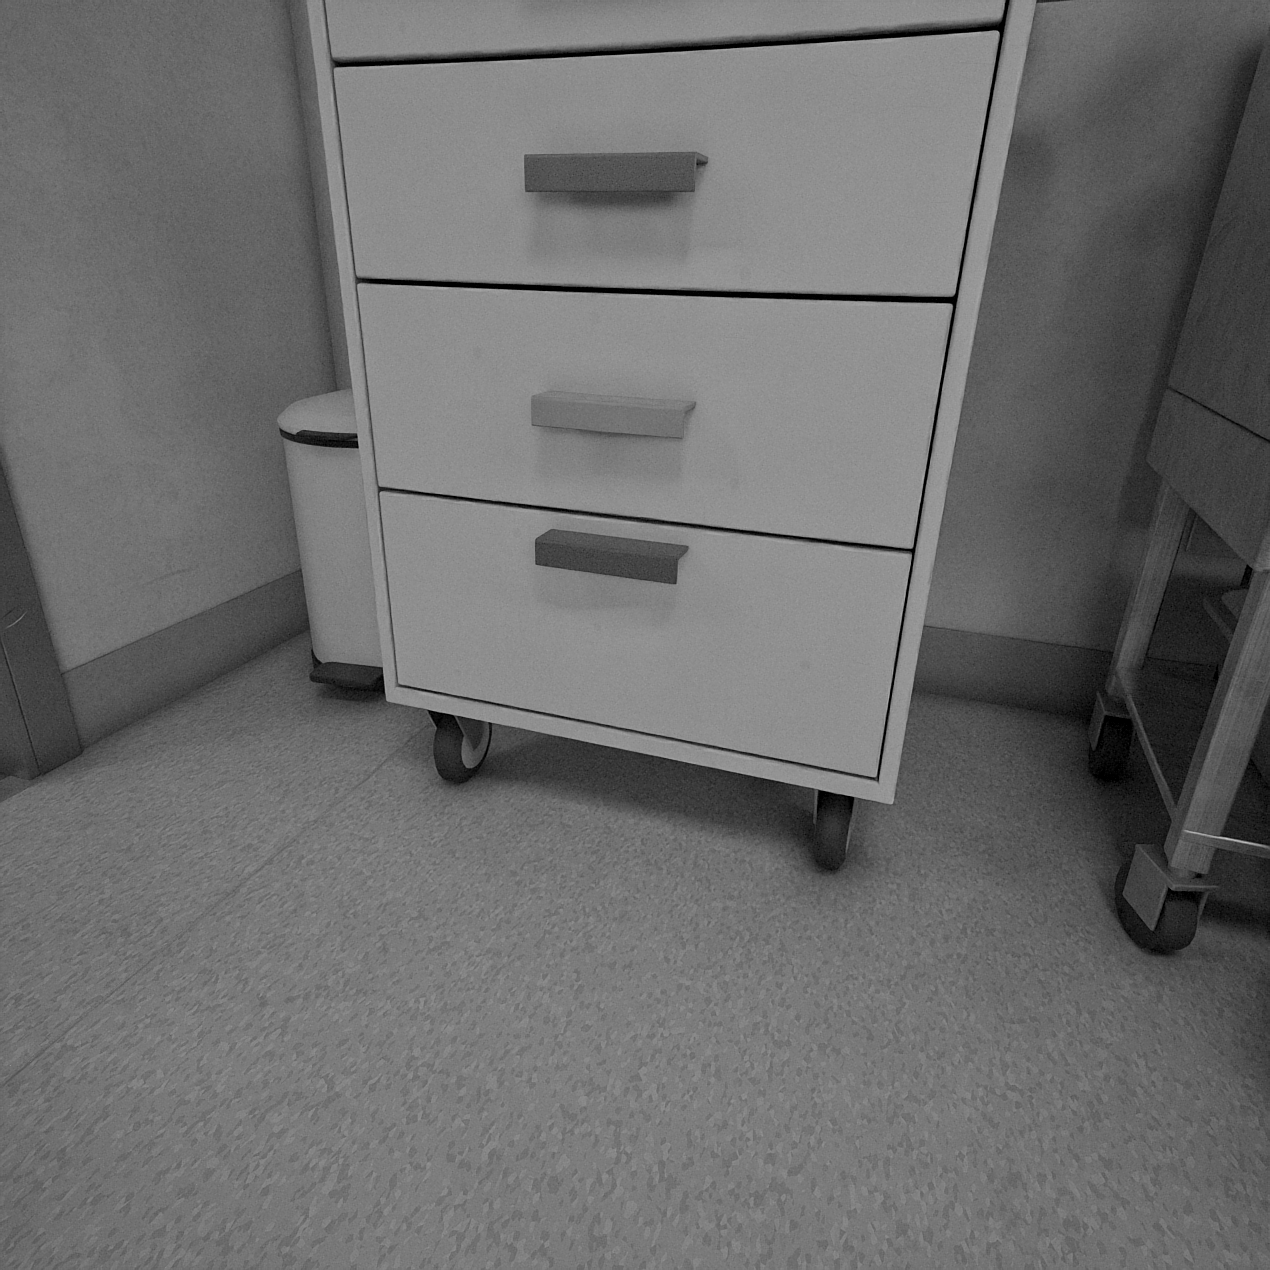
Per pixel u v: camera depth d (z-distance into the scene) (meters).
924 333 0.599
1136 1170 0.577
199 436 1.121
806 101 0.572
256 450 1.217
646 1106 0.607
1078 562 1.087
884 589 0.675
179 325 1.069
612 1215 0.539
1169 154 0.913
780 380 0.642
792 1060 0.645
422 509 0.793
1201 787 0.681
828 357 0.625
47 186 0.899
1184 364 0.853
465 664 0.843
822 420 0.643
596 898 0.803
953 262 0.577
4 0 0.841
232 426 1.170
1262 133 0.745
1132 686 0.937
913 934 0.770
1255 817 0.716
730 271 0.626
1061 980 0.726
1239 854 0.892
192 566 1.141
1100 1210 0.552
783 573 0.698
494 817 0.917
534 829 0.899
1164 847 0.732
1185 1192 0.566
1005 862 0.868
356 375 0.763
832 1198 0.553
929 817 0.936
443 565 0.808
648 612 0.753
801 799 0.961
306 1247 0.520
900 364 0.611
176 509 1.104
